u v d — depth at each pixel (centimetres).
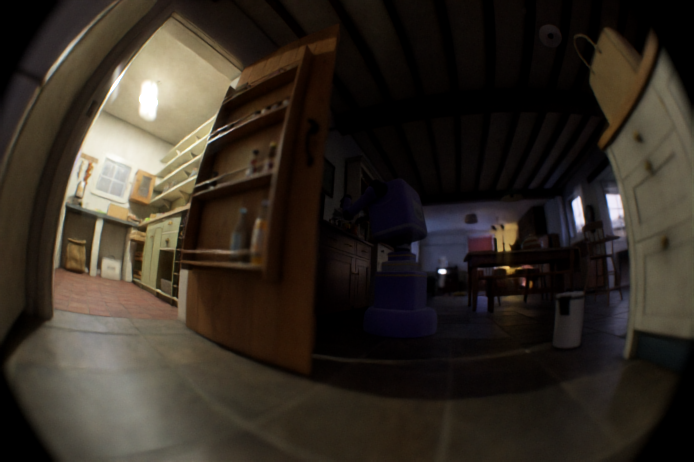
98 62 40.8
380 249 289.8
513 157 349.2
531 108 198.4
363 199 174.5
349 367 86.5
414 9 134.8
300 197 89.4
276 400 52.4
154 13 62.4
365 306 252.4
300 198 89.3
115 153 234.3
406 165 440.8
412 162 412.0
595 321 88.4
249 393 53.5
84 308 68.3
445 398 53.7
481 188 503.9
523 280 671.5
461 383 62.5
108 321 69.9
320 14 148.9
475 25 134.1
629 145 30.6
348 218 180.8
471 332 141.4
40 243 32.8
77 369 23.4
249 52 152.7
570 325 66.7
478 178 440.4
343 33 172.3
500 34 133.1
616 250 240.8
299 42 124.9
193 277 111.0
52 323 31.6
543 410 31.3
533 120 240.5
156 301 161.9
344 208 188.3
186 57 168.0
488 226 834.0
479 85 213.1
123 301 121.3
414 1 125.8
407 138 351.6
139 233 218.8
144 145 286.0
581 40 80.1
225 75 155.0
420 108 252.6
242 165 111.0
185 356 68.2
